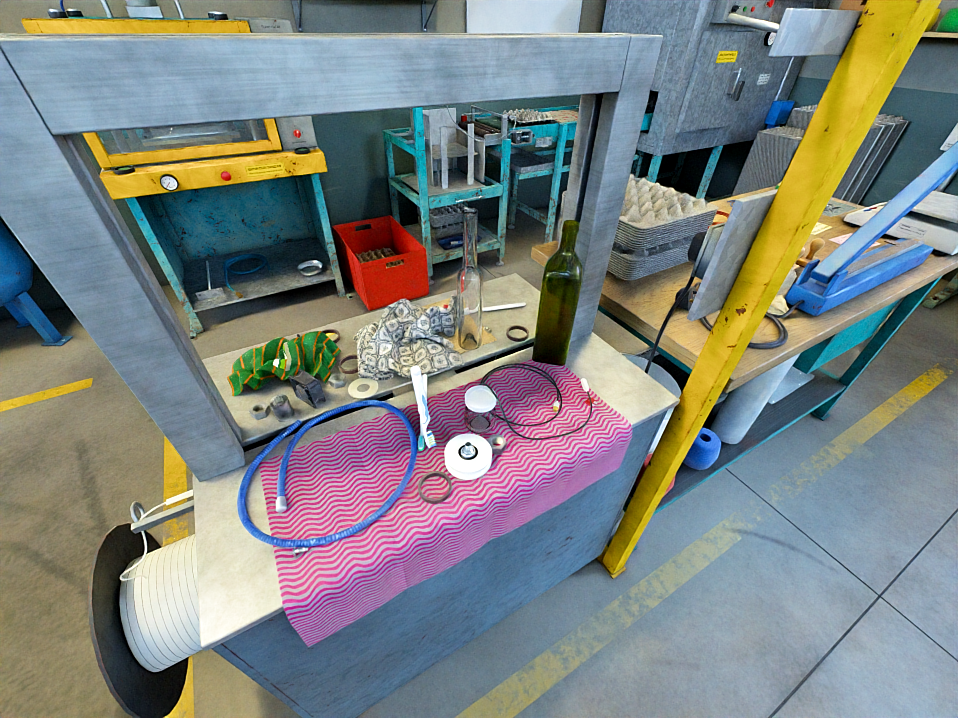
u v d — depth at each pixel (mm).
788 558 1378
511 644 1178
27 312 2060
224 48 392
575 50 566
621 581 1314
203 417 601
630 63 621
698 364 788
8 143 358
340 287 2556
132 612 748
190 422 595
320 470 684
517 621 1223
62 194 393
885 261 1076
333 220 2966
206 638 500
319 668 716
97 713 1049
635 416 789
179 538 1398
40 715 1044
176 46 375
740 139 3323
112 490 1533
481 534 692
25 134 360
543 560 1012
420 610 797
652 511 1101
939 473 1648
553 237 3343
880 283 1076
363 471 684
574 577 1321
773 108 3260
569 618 1231
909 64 2729
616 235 1025
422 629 862
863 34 462
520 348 1297
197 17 2066
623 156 719
